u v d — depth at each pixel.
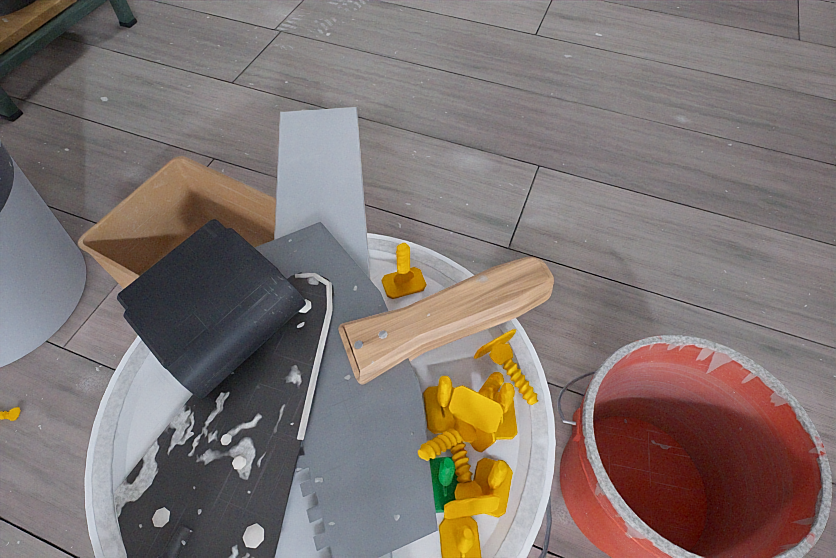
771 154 0.960
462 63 1.111
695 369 0.564
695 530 0.604
